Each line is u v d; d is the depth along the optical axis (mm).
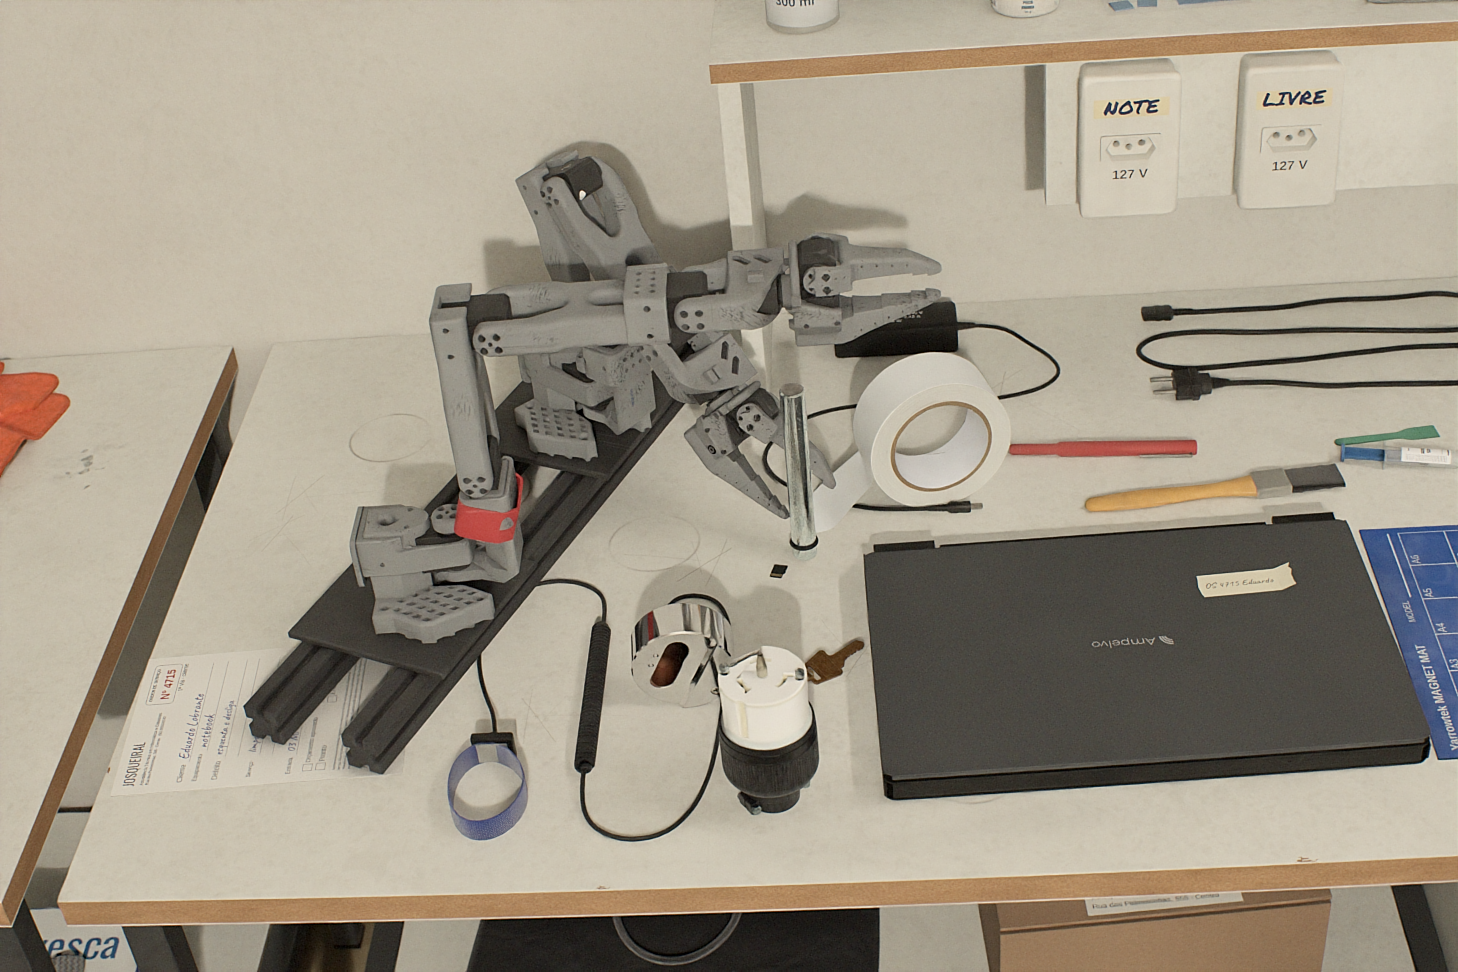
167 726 1473
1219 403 1681
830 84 1728
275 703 1437
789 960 1982
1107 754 1326
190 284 1872
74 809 2289
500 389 1801
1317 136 1494
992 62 1496
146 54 1737
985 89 1725
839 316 1342
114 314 1895
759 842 1327
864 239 1815
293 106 1761
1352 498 1561
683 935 2021
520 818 1365
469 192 1804
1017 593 1468
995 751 1339
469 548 1469
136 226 1838
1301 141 1508
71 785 2267
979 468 1591
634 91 1740
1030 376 1739
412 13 1706
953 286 1839
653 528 1614
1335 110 1482
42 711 1500
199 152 1791
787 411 1482
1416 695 1342
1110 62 1501
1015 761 1329
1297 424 1647
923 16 1541
